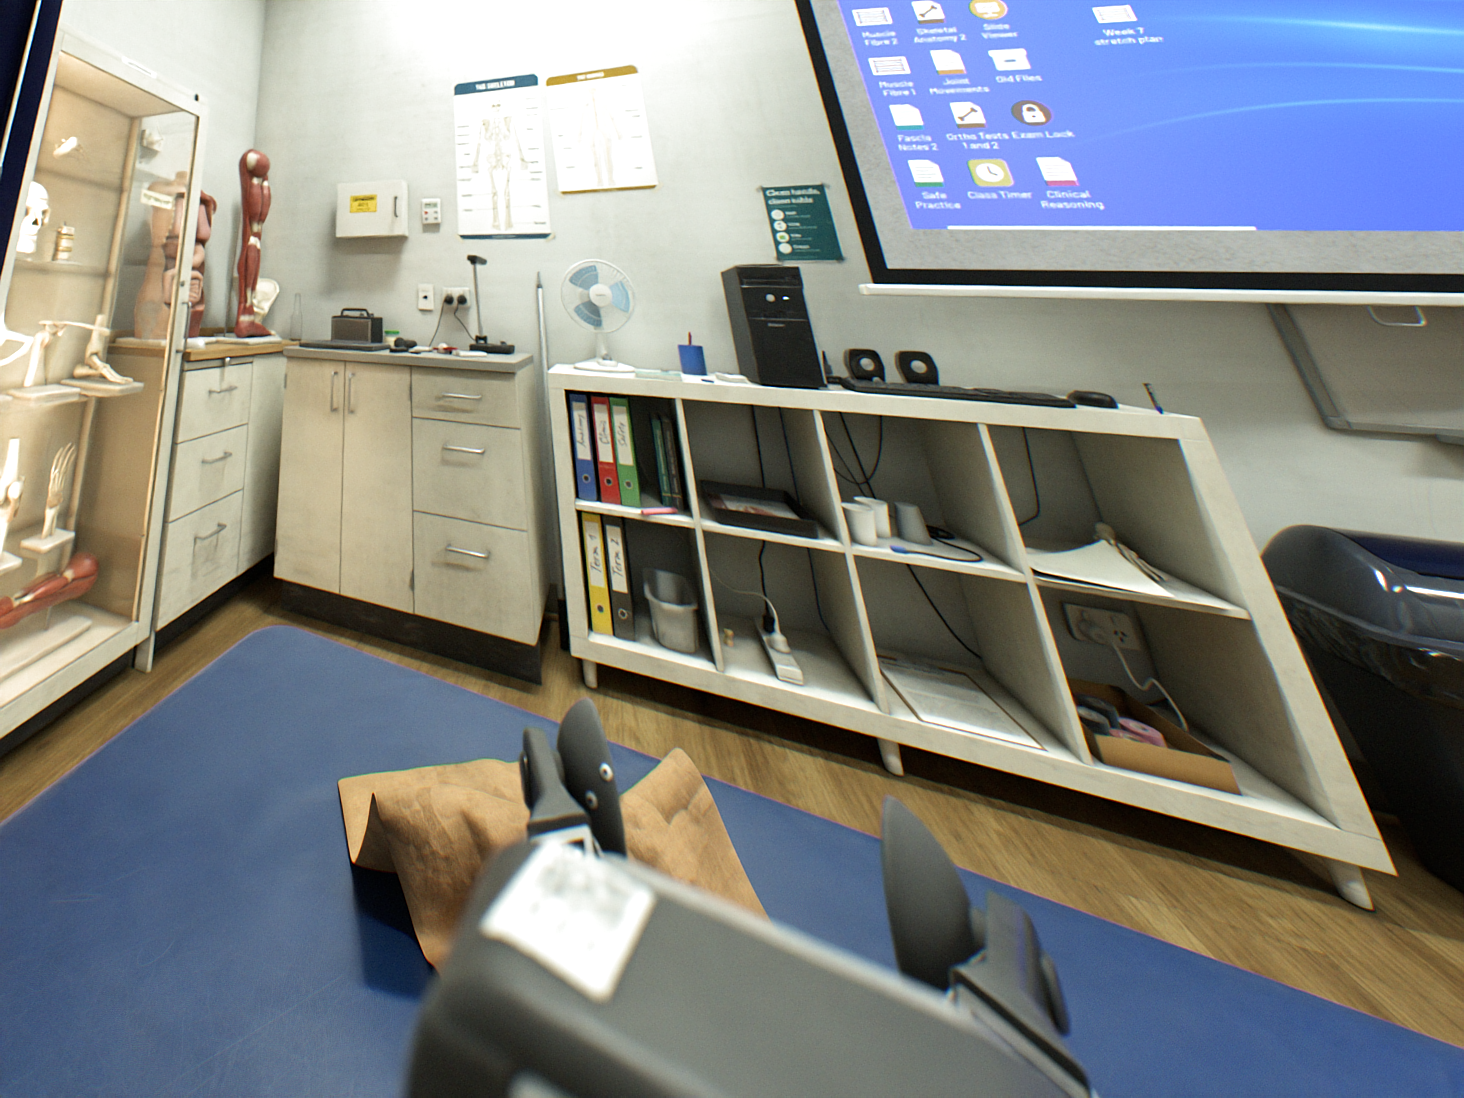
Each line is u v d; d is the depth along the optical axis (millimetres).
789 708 1446
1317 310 1519
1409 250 1327
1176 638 1384
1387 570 1170
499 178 2604
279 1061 291
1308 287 1349
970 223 1553
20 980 323
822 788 1313
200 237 2392
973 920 132
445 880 351
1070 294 1446
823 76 1771
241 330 2385
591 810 161
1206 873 1134
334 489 2007
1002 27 1690
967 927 131
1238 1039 312
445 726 529
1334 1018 324
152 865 391
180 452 1847
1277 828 1119
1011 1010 111
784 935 56
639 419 2096
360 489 1969
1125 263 1446
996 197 1558
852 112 1717
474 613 1716
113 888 375
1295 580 1298
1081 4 1658
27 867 387
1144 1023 318
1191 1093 289
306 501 2036
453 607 1743
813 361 1646
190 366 1937
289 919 358
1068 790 1329
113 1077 283
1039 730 1337
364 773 473
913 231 1581
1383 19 1475
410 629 1832
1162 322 1636
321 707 550
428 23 3036
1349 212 1373
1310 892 1102
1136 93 1555
